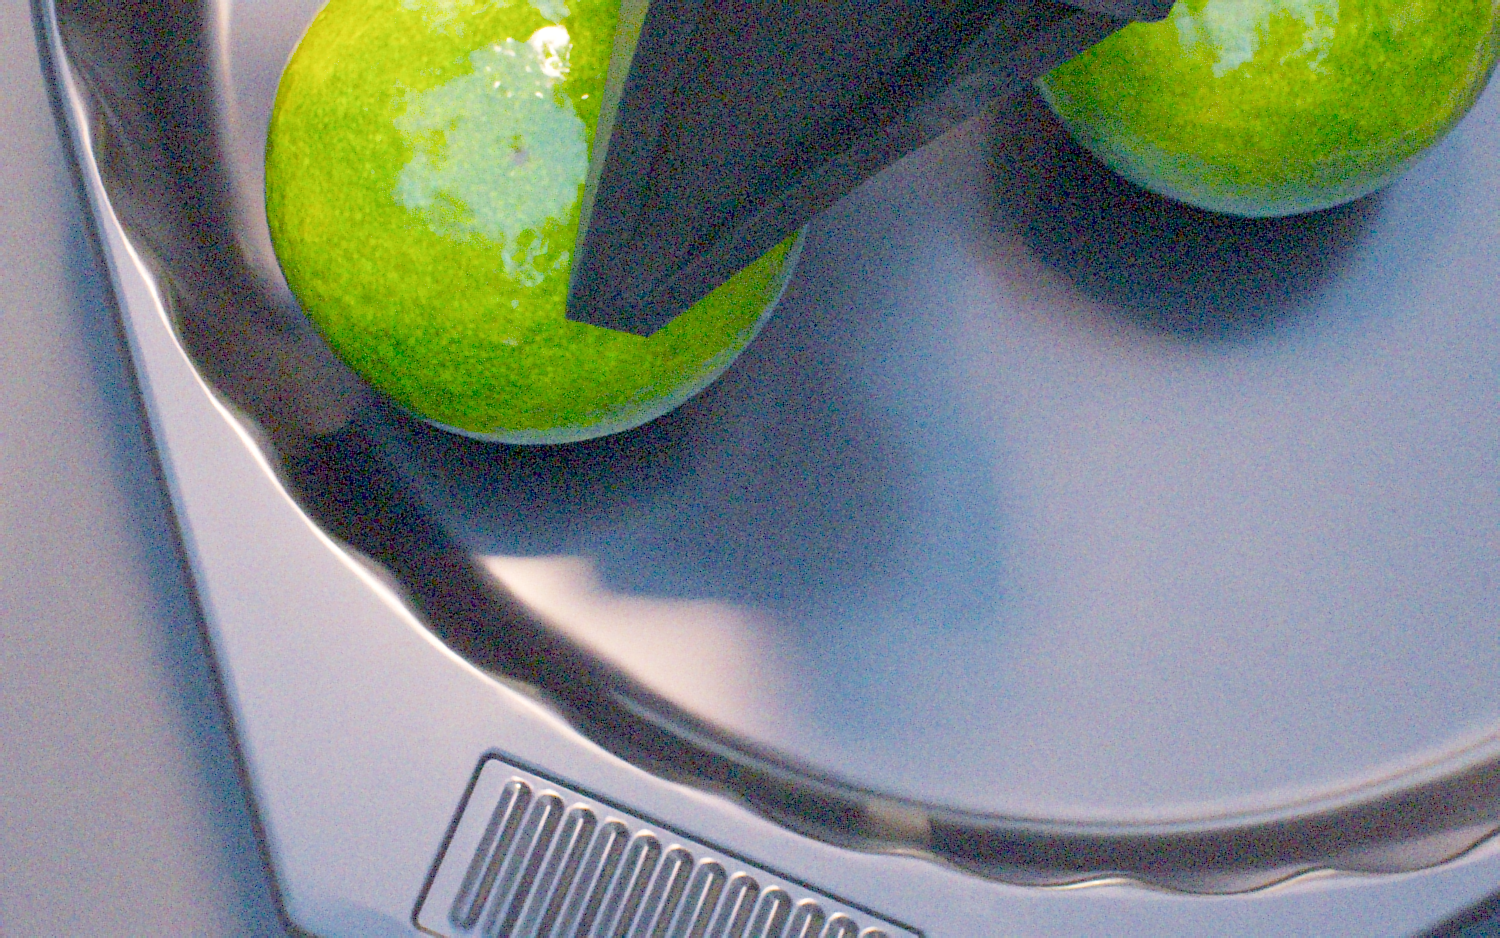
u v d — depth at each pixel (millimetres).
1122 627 384
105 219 347
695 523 385
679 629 381
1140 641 384
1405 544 389
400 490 384
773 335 392
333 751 331
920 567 385
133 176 360
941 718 380
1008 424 391
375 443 386
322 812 330
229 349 368
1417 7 353
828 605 383
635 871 330
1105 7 280
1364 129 357
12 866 373
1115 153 370
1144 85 357
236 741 332
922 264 396
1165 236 399
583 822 331
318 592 336
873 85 317
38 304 393
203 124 395
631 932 329
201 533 337
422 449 386
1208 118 356
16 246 395
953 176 400
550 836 331
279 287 391
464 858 330
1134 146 365
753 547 384
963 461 389
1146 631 384
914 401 391
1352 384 395
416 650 335
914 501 387
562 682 376
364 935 326
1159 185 371
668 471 387
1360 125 357
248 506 339
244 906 373
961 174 400
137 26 384
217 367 354
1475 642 386
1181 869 361
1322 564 388
